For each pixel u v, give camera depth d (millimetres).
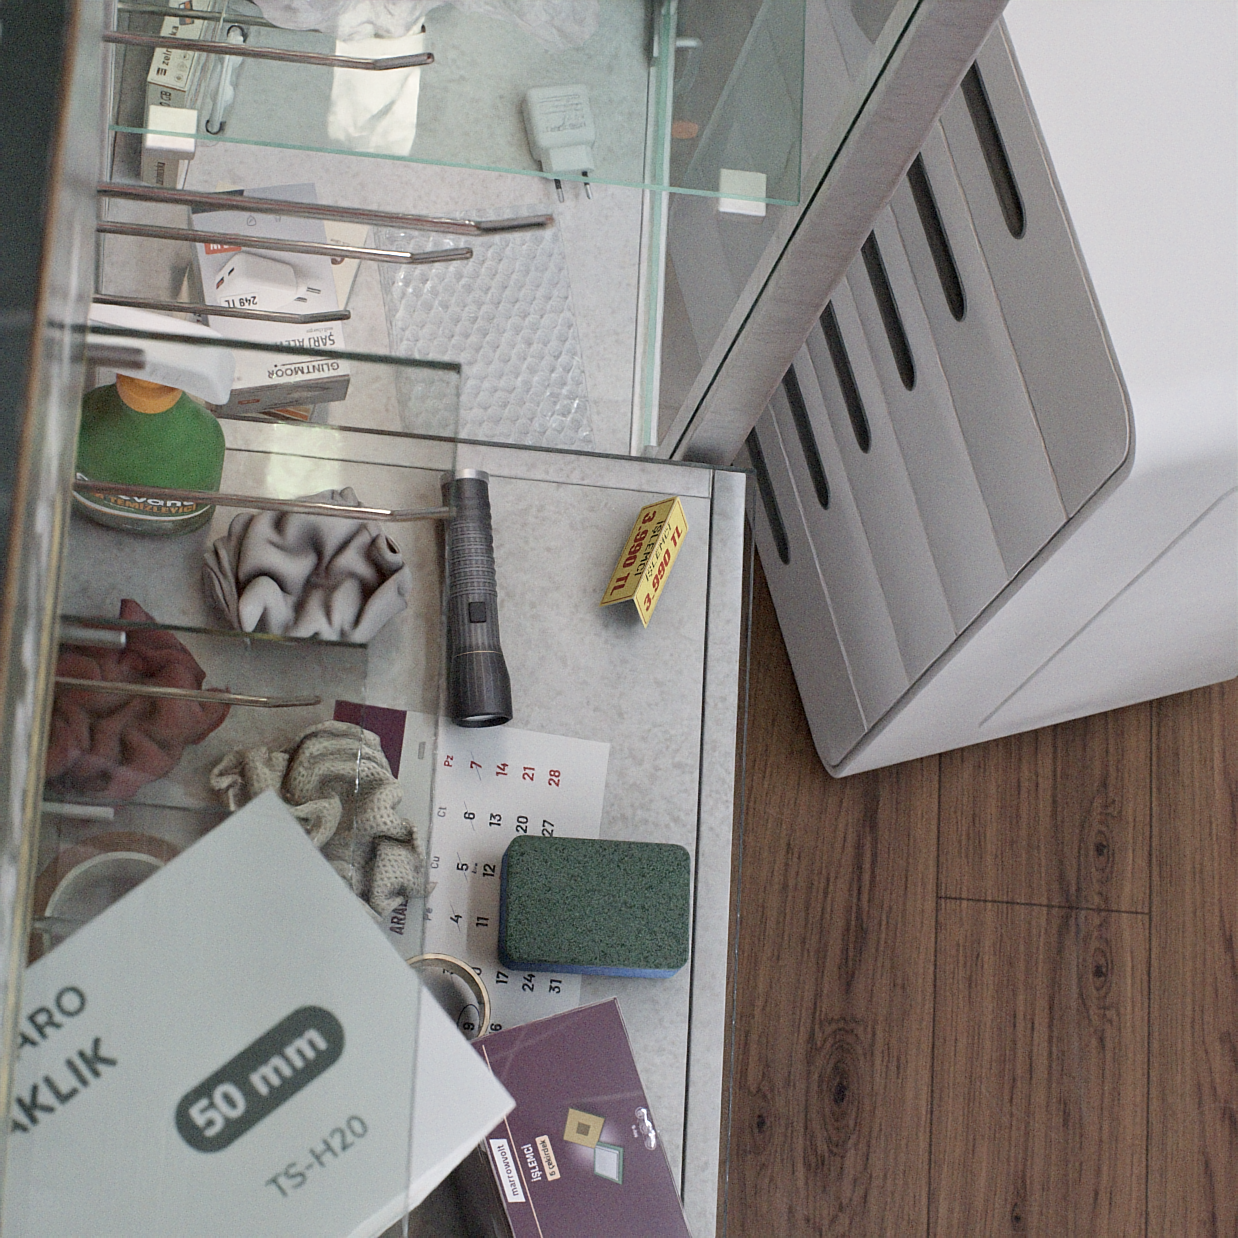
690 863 1665
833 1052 2699
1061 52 1999
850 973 2721
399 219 941
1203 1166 2724
